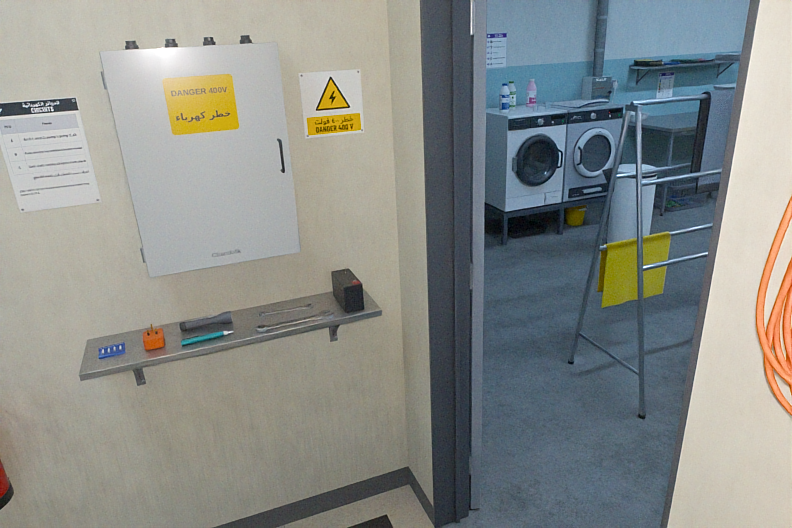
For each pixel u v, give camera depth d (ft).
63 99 5.001
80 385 5.904
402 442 7.789
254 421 6.818
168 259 5.415
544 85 18.348
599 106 16.641
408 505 7.728
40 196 5.185
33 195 5.161
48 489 6.149
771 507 2.599
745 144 2.408
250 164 5.404
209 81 5.032
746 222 2.469
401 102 5.869
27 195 5.143
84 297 5.630
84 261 5.520
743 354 2.599
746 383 2.611
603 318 12.437
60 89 4.977
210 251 5.539
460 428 6.915
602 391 9.947
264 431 6.916
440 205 5.782
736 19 20.358
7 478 5.661
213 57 4.980
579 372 10.530
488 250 16.630
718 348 2.723
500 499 7.753
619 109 16.883
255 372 6.605
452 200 5.814
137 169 5.053
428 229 5.823
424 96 5.331
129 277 5.727
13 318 5.452
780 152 2.273
